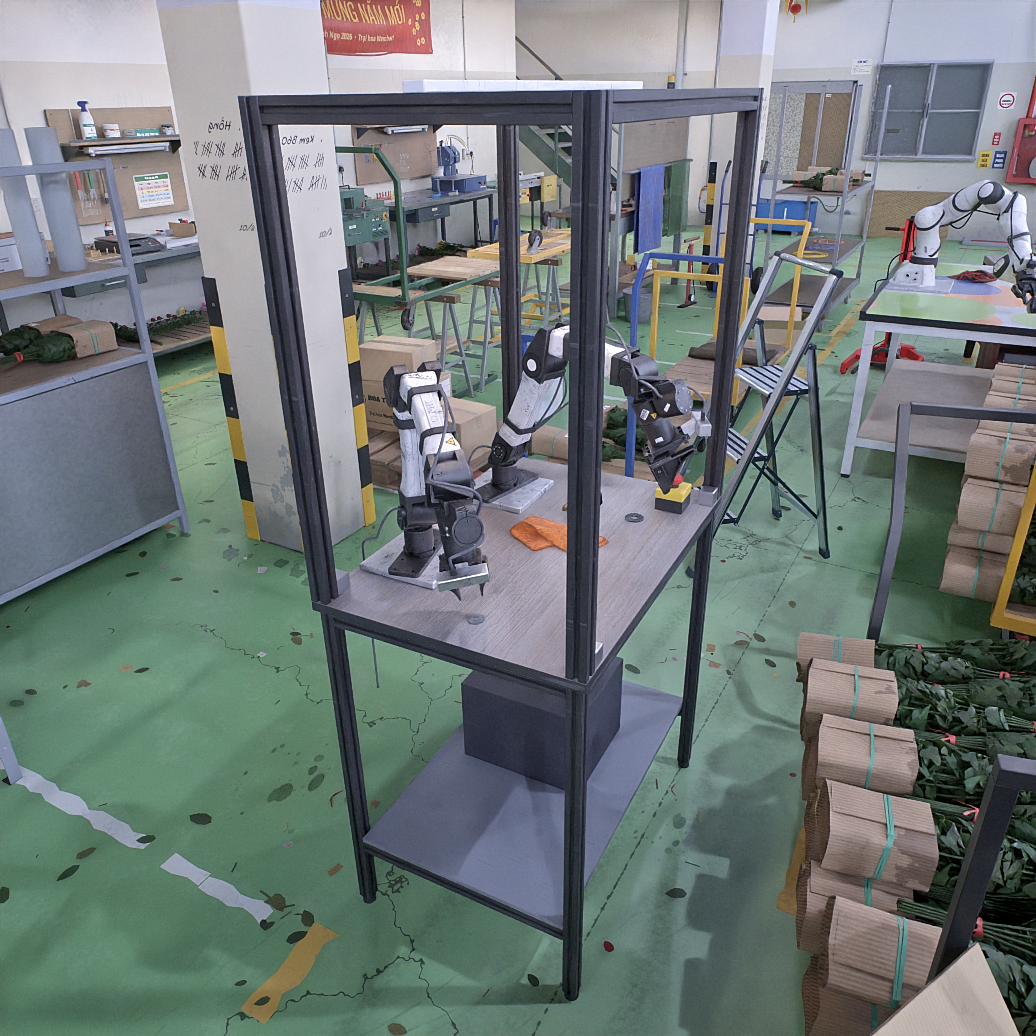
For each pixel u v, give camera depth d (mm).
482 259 5868
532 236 5991
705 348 5720
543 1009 1837
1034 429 2894
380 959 1949
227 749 2582
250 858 2212
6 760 2432
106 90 5942
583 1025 1804
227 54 2826
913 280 4415
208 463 4595
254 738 2625
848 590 3347
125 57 6012
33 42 5458
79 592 3416
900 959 1382
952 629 3097
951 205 4184
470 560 1521
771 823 2292
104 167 3176
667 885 2118
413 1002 1855
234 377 3442
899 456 2288
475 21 9447
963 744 1824
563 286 7681
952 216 4251
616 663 2181
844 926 1416
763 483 4264
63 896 2115
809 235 11384
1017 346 5635
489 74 9890
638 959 1939
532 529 1942
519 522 1986
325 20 7490
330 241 3309
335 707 1819
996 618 2816
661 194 7463
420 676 2892
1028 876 1544
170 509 3788
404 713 2720
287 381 1491
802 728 2281
